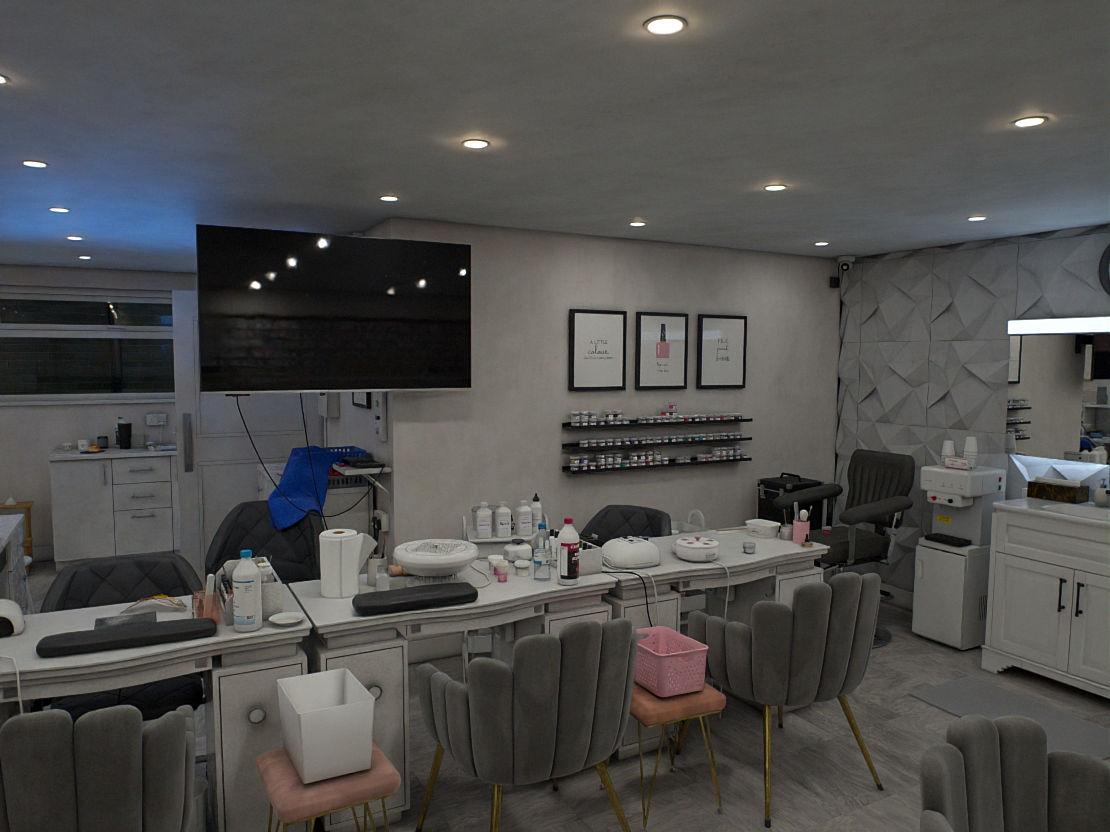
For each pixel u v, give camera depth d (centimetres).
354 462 399.7
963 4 150.6
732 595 362.7
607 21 160.6
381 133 242.0
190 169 288.0
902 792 285.8
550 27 163.7
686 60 181.5
